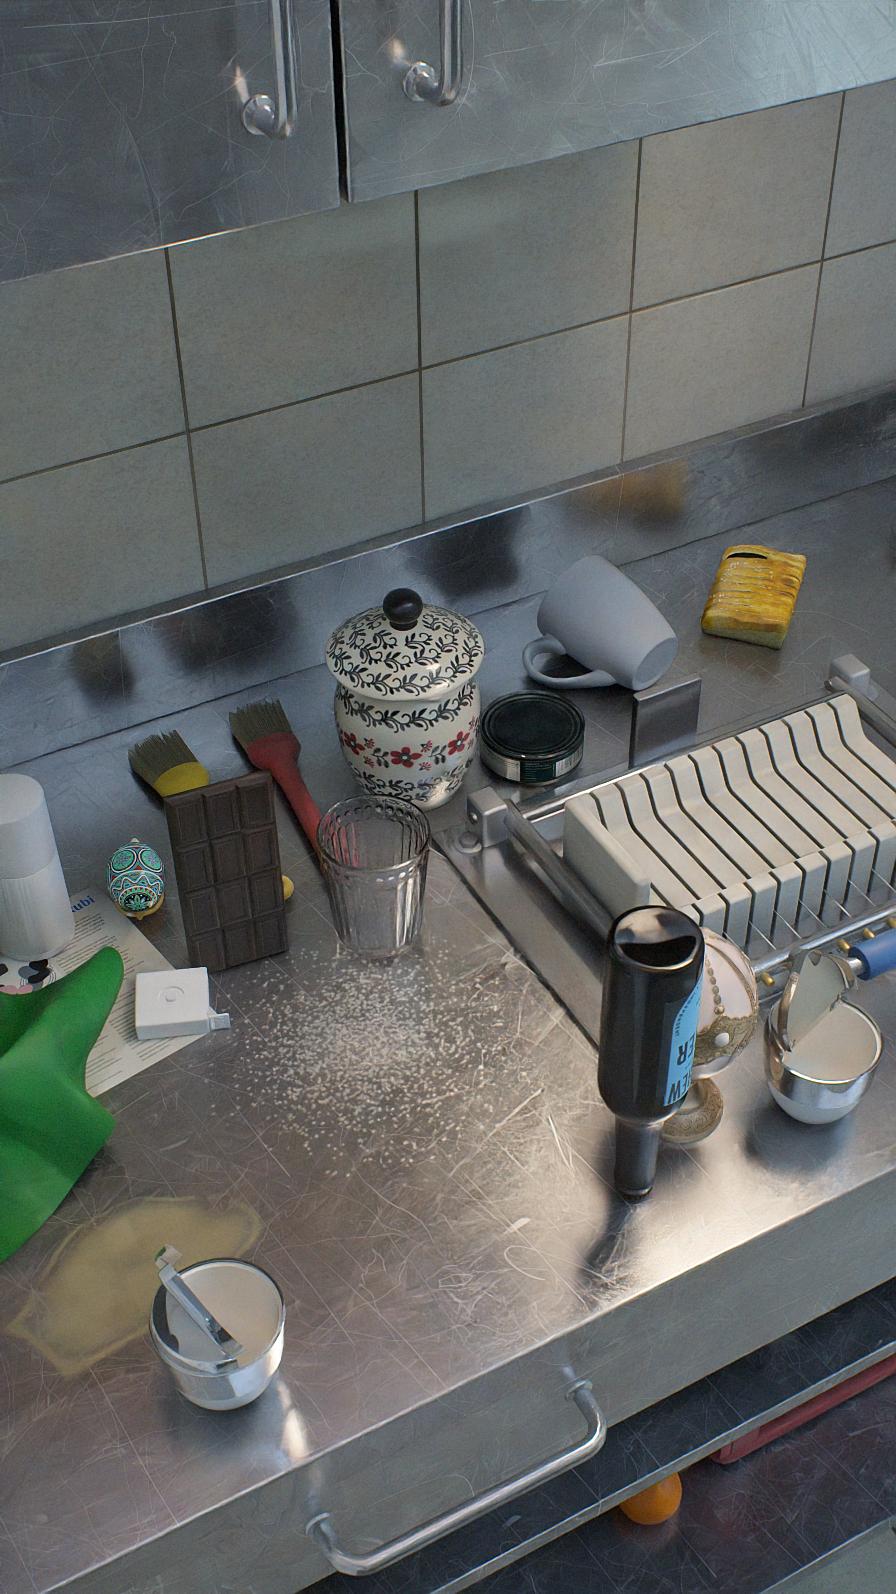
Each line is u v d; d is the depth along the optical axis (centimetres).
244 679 154.0
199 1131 119.4
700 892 131.0
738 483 169.4
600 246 149.5
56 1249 112.6
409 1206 114.8
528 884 135.8
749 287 160.0
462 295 145.7
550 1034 125.5
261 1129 119.4
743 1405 145.9
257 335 138.6
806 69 105.6
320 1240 112.9
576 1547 164.4
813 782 140.0
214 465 143.6
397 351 145.8
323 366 143.2
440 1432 108.7
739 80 103.8
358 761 139.0
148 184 90.1
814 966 115.5
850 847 131.3
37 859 125.4
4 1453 102.4
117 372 134.6
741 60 103.0
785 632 157.0
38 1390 105.3
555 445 159.7
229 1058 124.0
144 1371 106.2
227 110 89.8
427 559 156.2
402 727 135.4
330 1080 122.5
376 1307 109.3
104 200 89.4
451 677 133.8
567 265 149.0
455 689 135.8
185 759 145.2
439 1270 111.2
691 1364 120.3
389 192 96.9
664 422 164.5
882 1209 120.8
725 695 153.7
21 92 84.4
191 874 122.9
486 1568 136.5
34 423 133.8
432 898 135.6
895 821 133.1
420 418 150.9
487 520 156.9
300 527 151.3
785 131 151.9
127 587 146.3
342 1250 112.4
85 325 131.2
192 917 125.4
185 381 137.9
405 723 135.3
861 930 128.4
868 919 128.7
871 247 164.5
